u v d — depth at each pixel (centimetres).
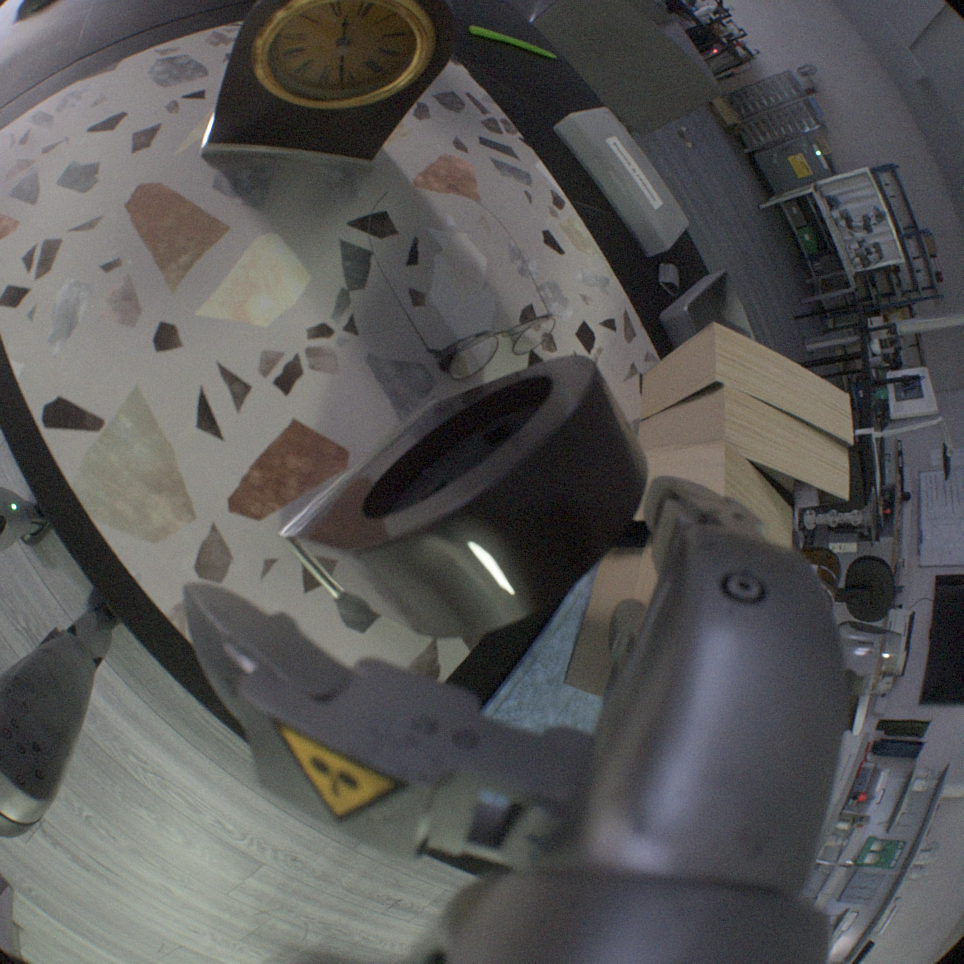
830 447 29.2
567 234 33.8
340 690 6.7
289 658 7.1
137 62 13.2
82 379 15.1
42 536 56.8
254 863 72.3
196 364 18.6
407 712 6.4
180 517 17.9
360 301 23.6
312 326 22.0
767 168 335.8
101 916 36.2
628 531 31.2
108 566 15.7
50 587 58.1
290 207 21.2
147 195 16.2
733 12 224.1
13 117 7.7
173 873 58.5
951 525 239.8
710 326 27.8
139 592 16.5
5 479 52.8
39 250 12.6
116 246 15.6
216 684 8.0
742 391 26.9
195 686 17.5
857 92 199.4
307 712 5.9
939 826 76.1
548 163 33.9
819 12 139.5
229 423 19.5
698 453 25.0
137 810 59.1
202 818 68.3
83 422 15.2
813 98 241.4
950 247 232.4
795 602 5.7
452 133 27.9
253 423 20.2
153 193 16.4
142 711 66.4
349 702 6.4
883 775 132.6
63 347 14.3
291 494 21.1
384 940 85.8
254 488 20.1
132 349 16.6
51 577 58.5
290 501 21.1
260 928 66.1
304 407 21.7
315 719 5.8
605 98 118.4
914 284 308.8
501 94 31.7
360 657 22.5
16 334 12.4
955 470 268.4
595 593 31.6
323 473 22.1
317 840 83.1
